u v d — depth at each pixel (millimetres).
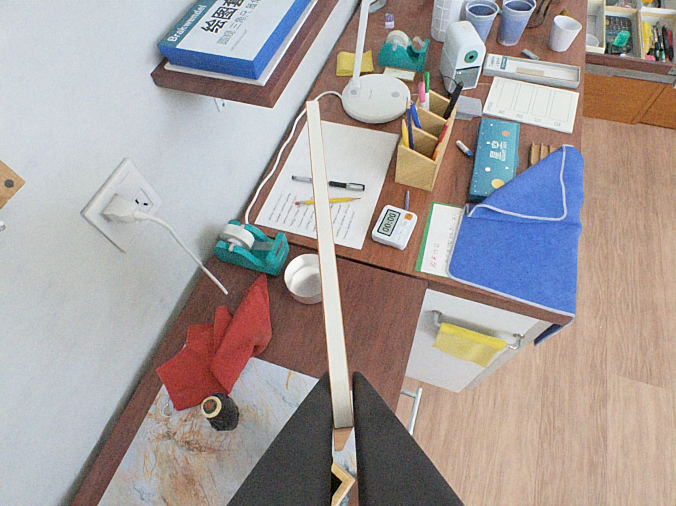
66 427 482
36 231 382
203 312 618
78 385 484
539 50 957
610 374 1274
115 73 422
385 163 794
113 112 432
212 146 626
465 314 752
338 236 710
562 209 693
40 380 430
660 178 1665
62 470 494
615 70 1061
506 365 1306
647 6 1221
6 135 335
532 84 887
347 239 706
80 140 403
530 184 721
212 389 549
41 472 463
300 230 721
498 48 970
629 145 1767
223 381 542
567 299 625
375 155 807
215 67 445
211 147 624
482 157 758
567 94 865
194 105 559
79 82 386
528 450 1176
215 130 623
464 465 1165
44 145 368
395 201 746
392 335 583
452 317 784
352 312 605
